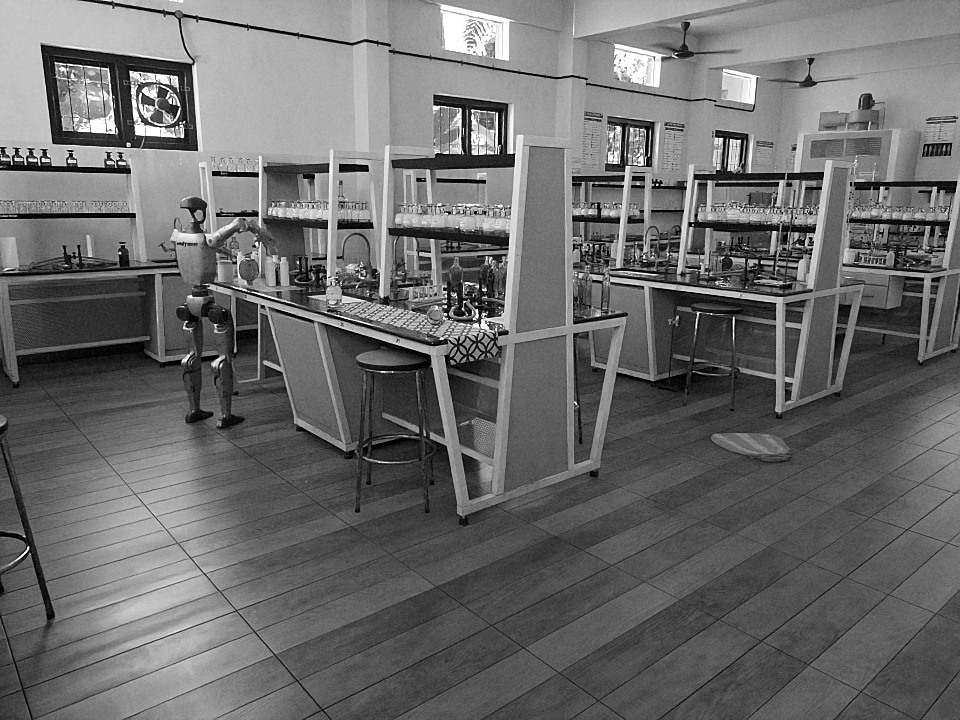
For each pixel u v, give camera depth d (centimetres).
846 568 265.2
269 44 631.7
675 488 336.2
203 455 370.3
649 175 557.5
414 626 226.0
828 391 483.4
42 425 414.0
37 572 223.0
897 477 353.2
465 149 809.9
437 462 364.9
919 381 542.5
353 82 690.8
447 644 217.2
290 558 267.1
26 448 376.9
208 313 401.2
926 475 356.3
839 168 436.0
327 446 385.8
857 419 446.0
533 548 277.1
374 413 373.7
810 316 445.2
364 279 393.2
